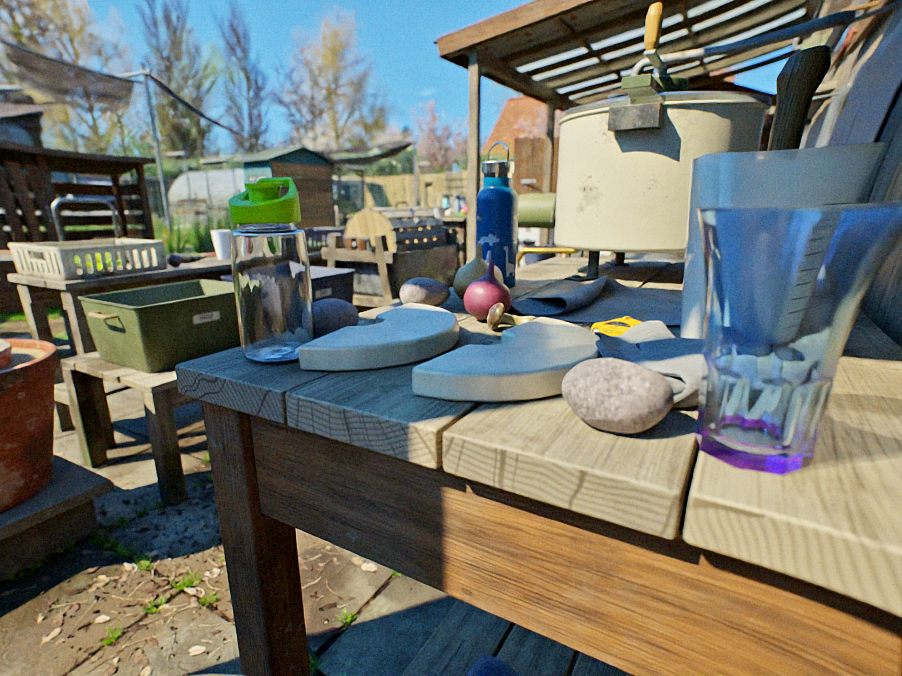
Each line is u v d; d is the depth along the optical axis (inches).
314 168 191.85
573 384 13.03
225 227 280.62
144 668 42.79
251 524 19.53
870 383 16.28
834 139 64.13
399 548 16.08
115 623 47.49
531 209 179.82
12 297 114.47
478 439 12.68
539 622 13.92
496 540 13.99
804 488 10.39
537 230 308.05
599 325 21.62
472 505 14.13
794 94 22.59
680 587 11.57
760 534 9.75
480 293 24.00
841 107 66.53
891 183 35.28
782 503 9.88
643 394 12.08
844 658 10.30
